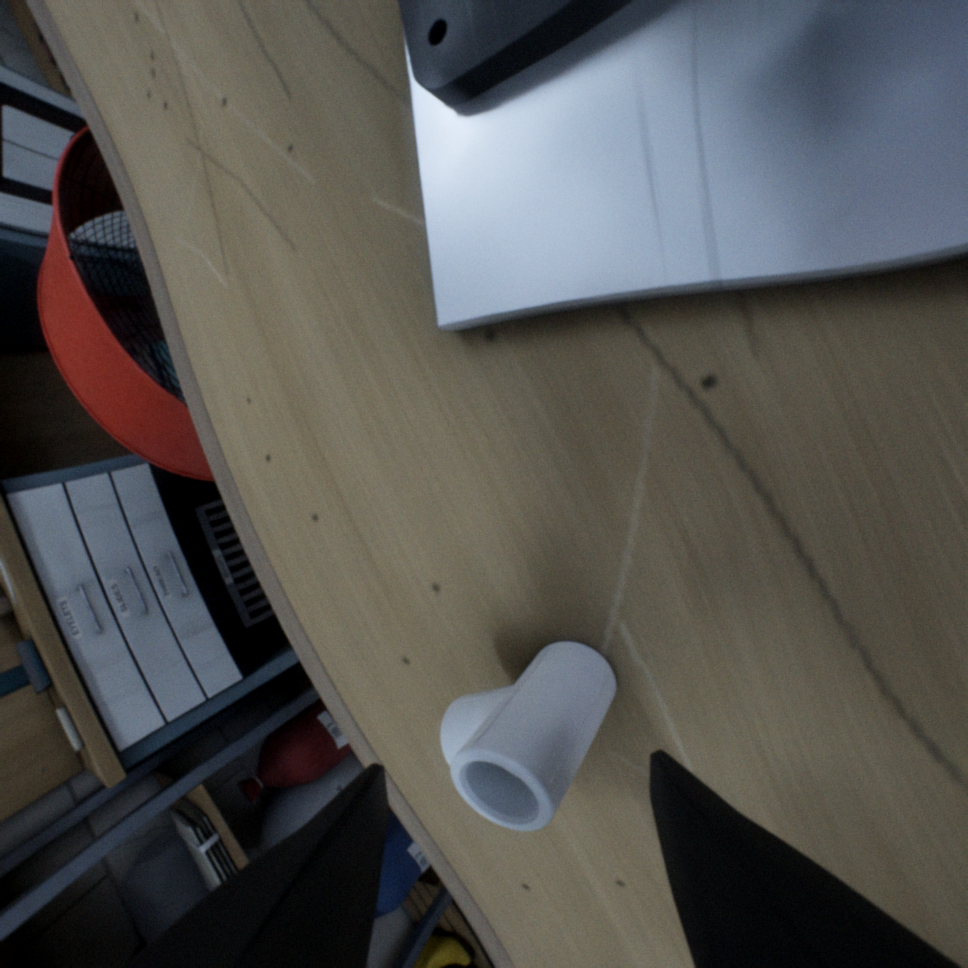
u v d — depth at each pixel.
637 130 0.086
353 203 0.142
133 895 0.919
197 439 0.618
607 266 0.099
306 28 0.134
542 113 0.095
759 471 0.100
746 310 0.093
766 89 0.072
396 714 0.197
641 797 0.139
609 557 0.126
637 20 0.079
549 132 0.096
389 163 0.131
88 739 0.749
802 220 0.075
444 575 0.160
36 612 0.765
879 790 0.098
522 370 0.127
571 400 0.121
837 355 0.085
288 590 0.217
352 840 0.067
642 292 0.097
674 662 0.122
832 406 0.088
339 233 0.149
